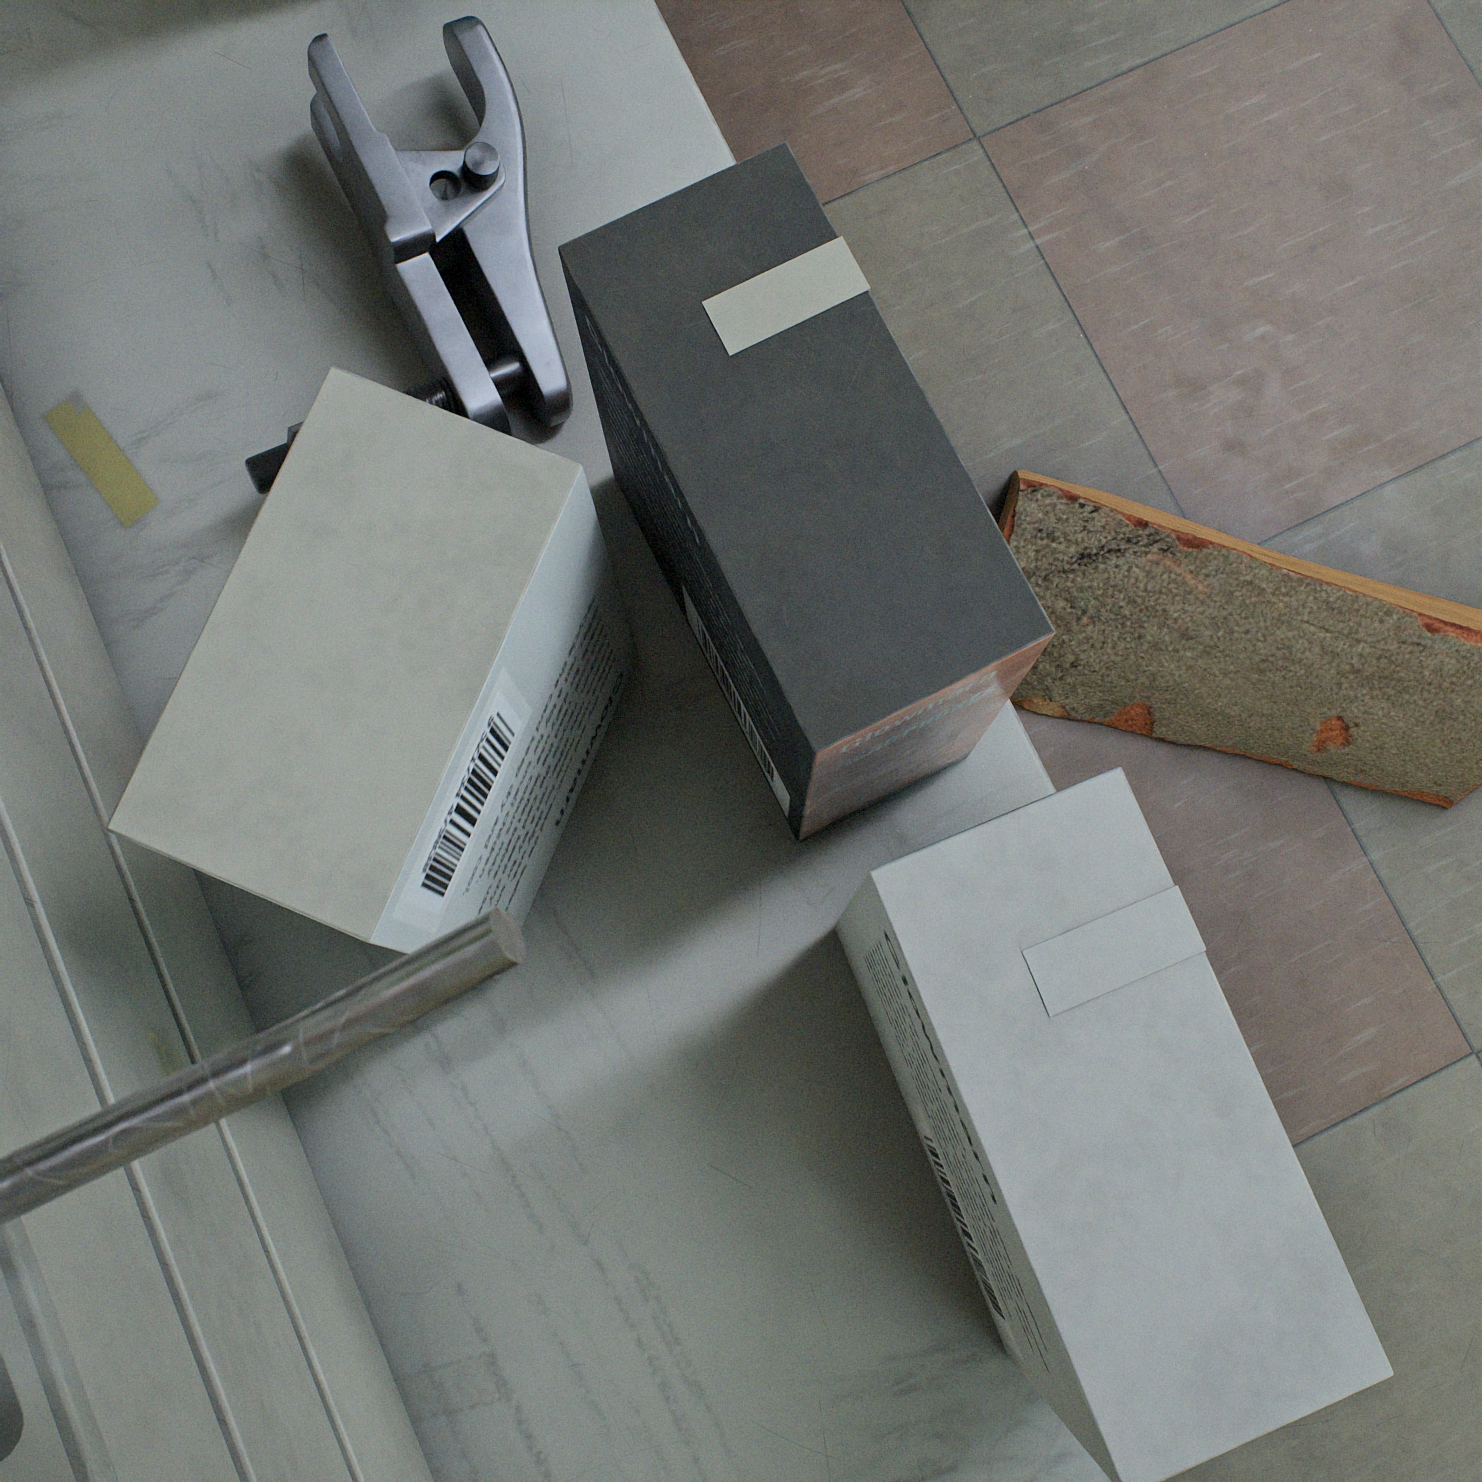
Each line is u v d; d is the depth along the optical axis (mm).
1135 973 426
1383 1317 870
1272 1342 407
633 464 551
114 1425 362
